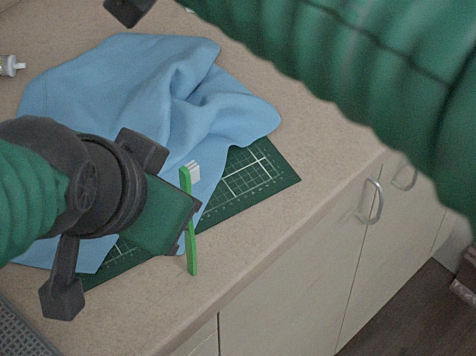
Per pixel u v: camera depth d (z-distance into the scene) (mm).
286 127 1011
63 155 432
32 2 1144
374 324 1817
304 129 1010
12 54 1081
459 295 1857
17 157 391
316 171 972
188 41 1071
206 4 297
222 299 884
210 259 898
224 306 902
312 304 1281
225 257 900
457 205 226
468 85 204
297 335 1328
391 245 1442
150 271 887
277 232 920
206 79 1035
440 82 214
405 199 1326
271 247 910
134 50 1072
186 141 955
